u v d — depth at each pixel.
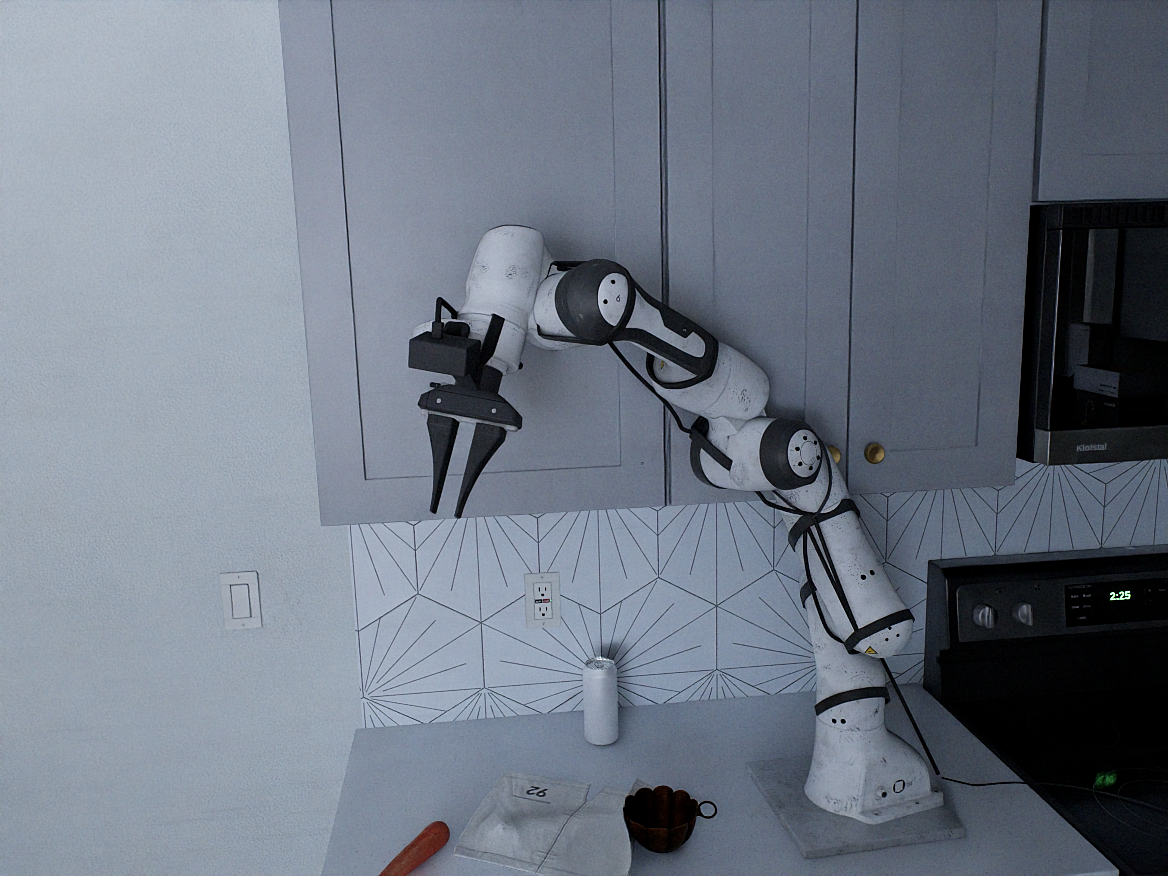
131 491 1.781
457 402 1.146
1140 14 1.519
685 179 1.473
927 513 1.976
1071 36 1.505
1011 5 1.485
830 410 1.569
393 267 1.451
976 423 1.610
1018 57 1.501
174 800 1.898
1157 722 1.846
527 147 1.443
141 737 1.867
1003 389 1.598
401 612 1.880
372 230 1.438
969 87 1.507
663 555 1.923
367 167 1.421
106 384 1.741
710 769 1.725
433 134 1.424
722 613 1.961
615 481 1.546
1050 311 1.524
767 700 1.984
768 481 1.363
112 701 1.847
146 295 1.722
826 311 1.538
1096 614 1.946
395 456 1.503
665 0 1.424
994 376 1.592
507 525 1.874
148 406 1.757
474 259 1.176
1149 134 1.556
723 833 1.533
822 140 1.488
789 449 1.330
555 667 1.939
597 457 1.542
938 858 1.455
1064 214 1.482
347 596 1.866
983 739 1.806
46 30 1.626
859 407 1.574
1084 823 1.532
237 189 1.708
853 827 1.511
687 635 1.961
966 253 1.555
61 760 1.856
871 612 1.428
